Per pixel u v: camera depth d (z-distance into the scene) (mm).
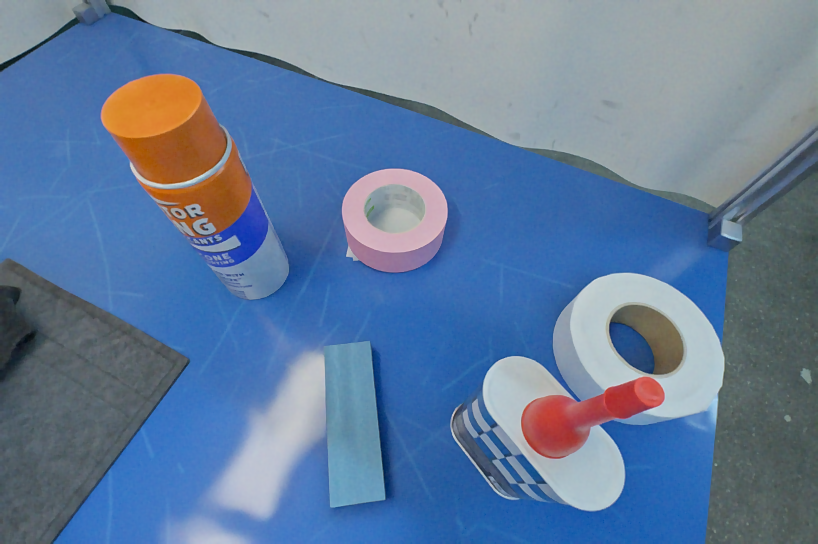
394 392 411
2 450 373
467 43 520
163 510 354
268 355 430
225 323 448
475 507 358
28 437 380
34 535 338
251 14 654
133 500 358
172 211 313
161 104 268
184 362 420
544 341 441
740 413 1074
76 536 343
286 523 350
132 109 265
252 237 375
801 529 929
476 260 494
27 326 416
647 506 359
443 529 349
